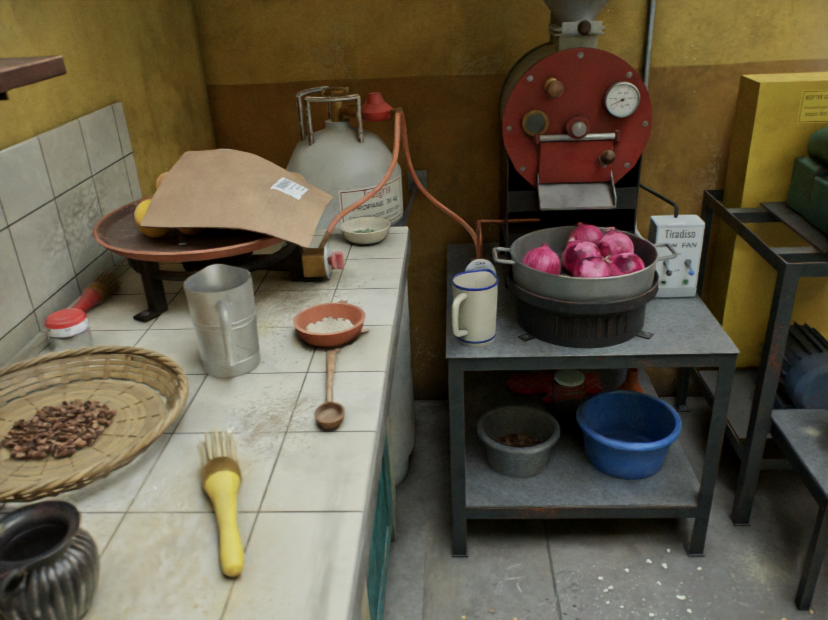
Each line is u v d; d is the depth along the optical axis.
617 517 1.794
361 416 0.951
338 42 2.039
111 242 1.249
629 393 2.000
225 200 1.197
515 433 2.022
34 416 0.959
